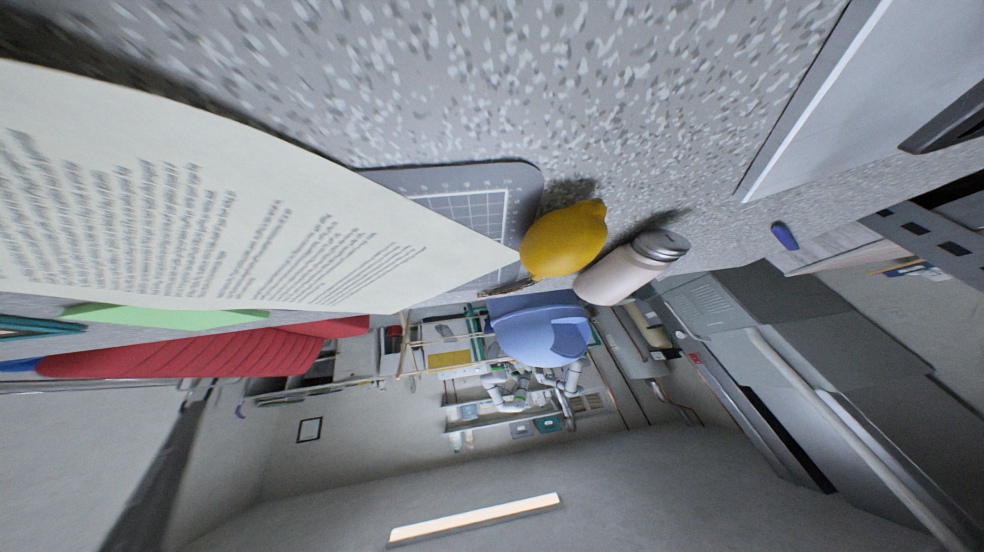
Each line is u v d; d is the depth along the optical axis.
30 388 1.136
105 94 0.056
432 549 1.447
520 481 2.108
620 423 3.033
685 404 3.043
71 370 0.668
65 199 0.088
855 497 1.244
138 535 0.055
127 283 0.144
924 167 0.164
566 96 0.083
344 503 2.226
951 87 0.093
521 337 0.950
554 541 1.355
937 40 0.075
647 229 0.181
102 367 0.709
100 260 0.122
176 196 0.094
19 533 1.030
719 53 0.077
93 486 1.237
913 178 0.176
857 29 0.070
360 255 0.156
